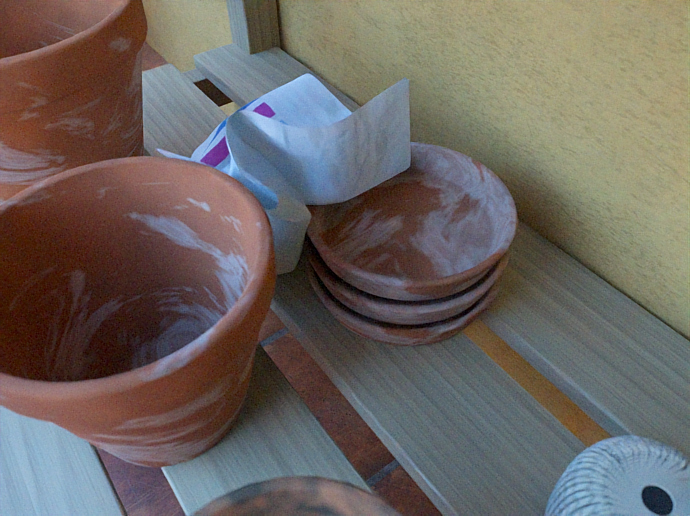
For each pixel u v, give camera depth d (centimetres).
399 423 37.0
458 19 47.0
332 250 39.8
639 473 27.3
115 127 43.9
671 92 35.4
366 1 55.5
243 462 35.4
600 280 45.2
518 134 47.2
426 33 50.7
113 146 44.9
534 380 60.4
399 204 43.0
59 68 36.6
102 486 34.4
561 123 43.2
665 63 35.0
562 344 41.1
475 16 45.4
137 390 23.8
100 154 44.2
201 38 94.0
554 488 30.8
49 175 42.8
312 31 65.7
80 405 23.6
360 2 56.3
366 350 40.9
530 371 60.3
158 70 68.2
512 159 49.0
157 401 25.0
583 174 43.6
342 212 42.4
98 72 38.8
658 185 38.9
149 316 39.6
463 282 36.0
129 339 39.5
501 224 40.0
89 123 41.4
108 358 38.5
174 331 40.7
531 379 60.8
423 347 41.0
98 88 40.2
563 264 46.4
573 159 43.7
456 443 36.1
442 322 41.8
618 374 39.4
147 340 40.4
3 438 36.6
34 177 42.5
